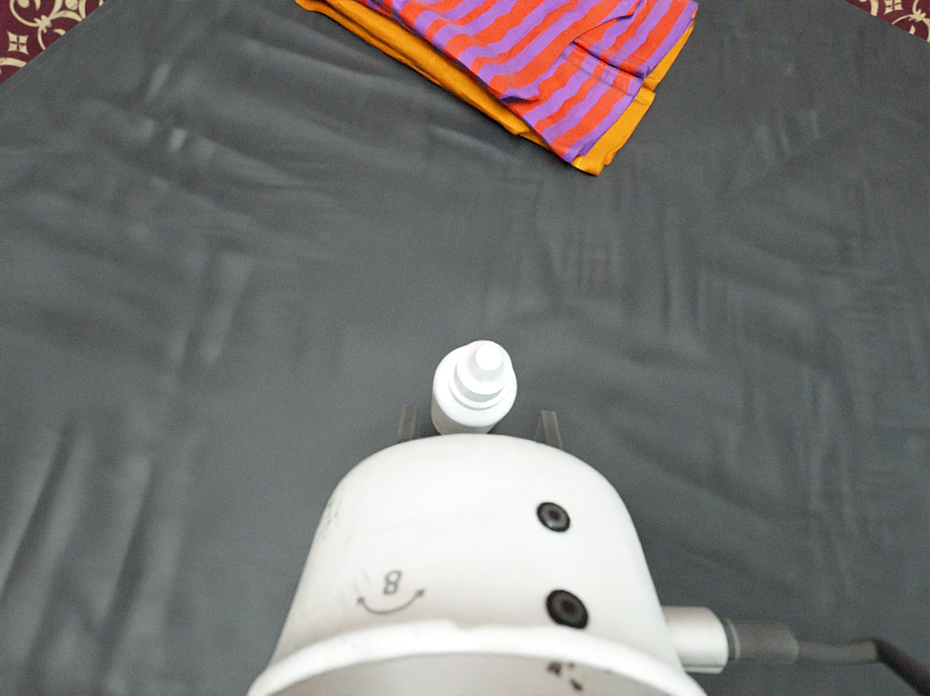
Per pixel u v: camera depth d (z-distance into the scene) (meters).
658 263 0.271
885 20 0.350
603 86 0.293
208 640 0.197
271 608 0.202
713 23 0.334
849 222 0.291
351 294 0.249
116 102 0.271
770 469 0.240
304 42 0.297
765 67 0.325
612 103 0.291
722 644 0.092
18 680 0.187
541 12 0.297
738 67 0.323
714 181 0.292
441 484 0.096
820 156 0.305
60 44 0.280
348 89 0.289
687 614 0.096
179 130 0.269
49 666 0.189
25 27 0.265
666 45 0.311
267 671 0.069
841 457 0.245
